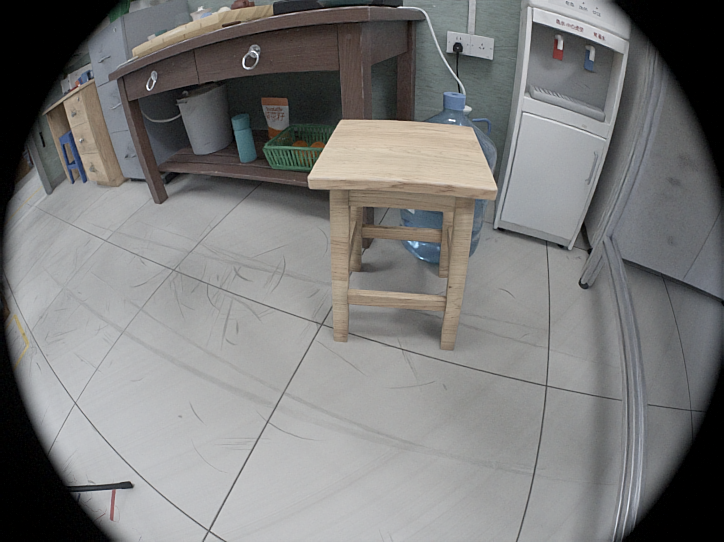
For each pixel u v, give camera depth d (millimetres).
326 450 626
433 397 707
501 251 1041
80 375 701
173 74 816
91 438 567
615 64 575
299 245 1083
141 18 873
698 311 785
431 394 712
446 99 737
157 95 1209
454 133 627
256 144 1313
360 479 579
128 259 1077
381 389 727
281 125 1245
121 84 893
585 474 518
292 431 655
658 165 649
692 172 581
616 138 769
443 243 862
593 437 578
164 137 1363
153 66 807
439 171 505
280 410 690
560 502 486
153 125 1264
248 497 540
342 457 615
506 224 1076
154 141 1310
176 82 838
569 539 414
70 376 692
